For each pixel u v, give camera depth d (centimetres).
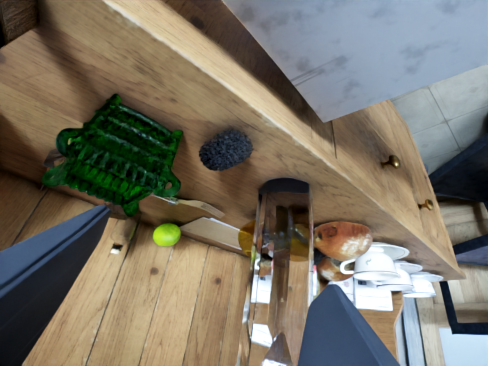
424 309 155.5
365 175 39.1
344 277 58.3
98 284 44.0
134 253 50.7
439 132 123.6
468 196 141.8
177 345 48.8
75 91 22.4
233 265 66.5
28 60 19.6
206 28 25.1
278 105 27.8
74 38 17.5
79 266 5.3
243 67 25.9
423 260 57.1
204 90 21.0
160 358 45.7
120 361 41.1
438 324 145.4
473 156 110.5
